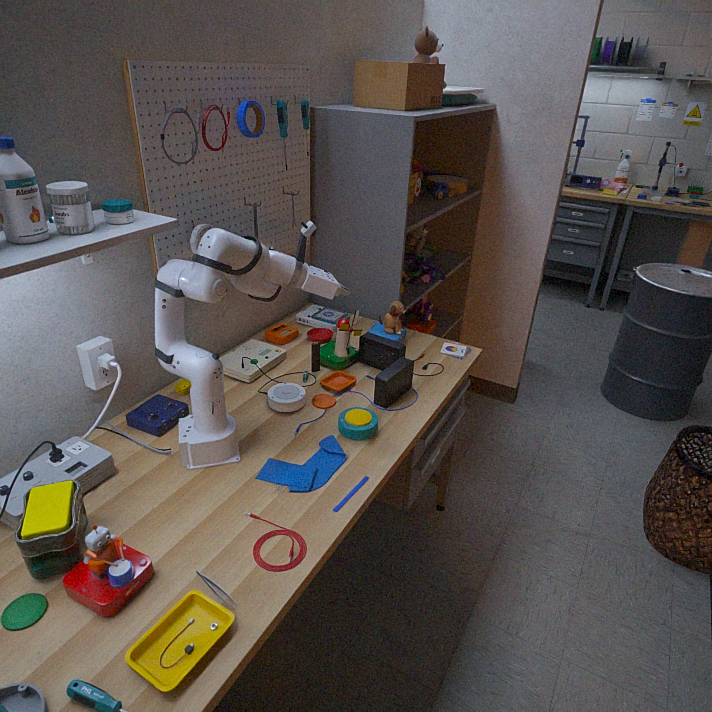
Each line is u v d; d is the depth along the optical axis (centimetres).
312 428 147.3
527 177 248.1
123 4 119.1
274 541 112.5
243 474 130.0
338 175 193.6
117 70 122.1
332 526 116.7
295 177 187.9
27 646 90.8
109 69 120.3
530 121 238.0
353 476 131.0
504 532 217.1
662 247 442.1
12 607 96.1
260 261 126.7
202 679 87.1
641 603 190.6
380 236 195.3
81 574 99.3
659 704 160.3
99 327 136.5
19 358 120.2
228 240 116.1
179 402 150.0
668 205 368.4
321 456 136.7
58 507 102.6
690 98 394.0
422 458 169.7
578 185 406.6
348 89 206.4
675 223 430.7
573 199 399.7
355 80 192.9
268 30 160.4
